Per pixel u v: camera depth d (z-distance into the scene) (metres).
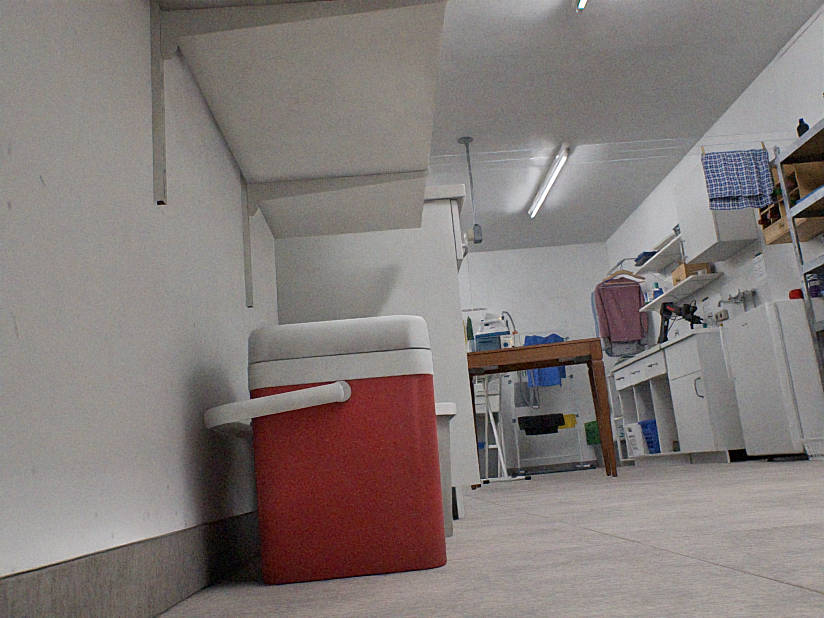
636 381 6.354
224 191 1.419
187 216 1.115
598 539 1.139
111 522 0.716
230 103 1.271
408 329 1.037
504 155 6.043
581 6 4.001
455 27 4.229
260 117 1.329
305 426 1.004
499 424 5.964
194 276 1.128
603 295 7.493
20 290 0.572
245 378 1.474
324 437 1.002
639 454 6.525
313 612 0.737
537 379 7.634
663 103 5.400
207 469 1.108
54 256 0.639
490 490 3.911
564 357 4.352
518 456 7.807
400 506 0.988
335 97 1.285
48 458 0.596
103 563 0.664
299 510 0.982
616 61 4.761
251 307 1.565
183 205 1.097
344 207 1.807
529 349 4.391
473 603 0.703
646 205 7.392
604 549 1.010
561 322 8.541
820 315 4.074
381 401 1.014
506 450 8.211
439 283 2.063
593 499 2.207
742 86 5.256
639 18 4.312
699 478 2.954
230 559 1.166
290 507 0.983
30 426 0.570
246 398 1.466
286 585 0.955
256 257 1.740
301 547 0.973
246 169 1.540
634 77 4.986
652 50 4.671
